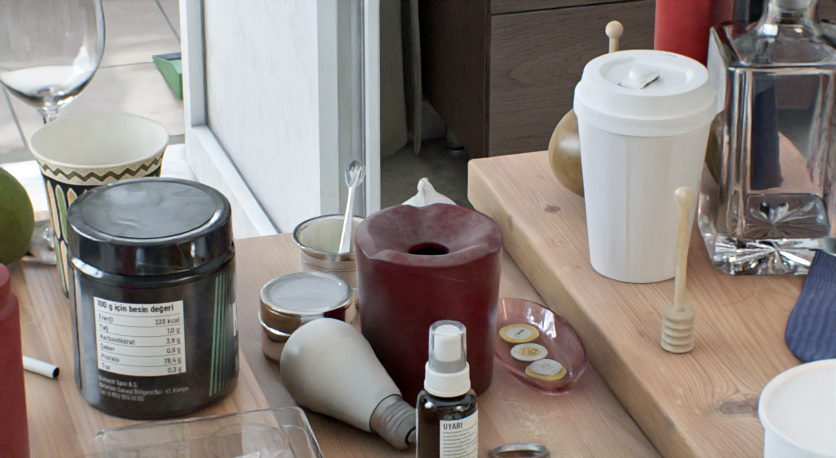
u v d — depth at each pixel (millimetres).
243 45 3487
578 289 1639
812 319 1589
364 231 1548
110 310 1451
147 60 4310
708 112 1601
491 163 1825
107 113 1629
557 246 1698
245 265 1751
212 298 1463
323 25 2996
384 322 1541
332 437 1533
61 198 1575
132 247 1431
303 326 1549
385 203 3775
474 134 3656
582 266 1670
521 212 1748
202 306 1459
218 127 3714
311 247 1713
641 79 1602
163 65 4238
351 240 1719
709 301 1623
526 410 1564
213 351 1478
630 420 1552
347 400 1520
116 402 1478
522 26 3532
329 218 1714
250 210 3500
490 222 1560
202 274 1451
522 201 1764
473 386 1565
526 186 1788
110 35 4420
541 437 1533
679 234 1529
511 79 3563
